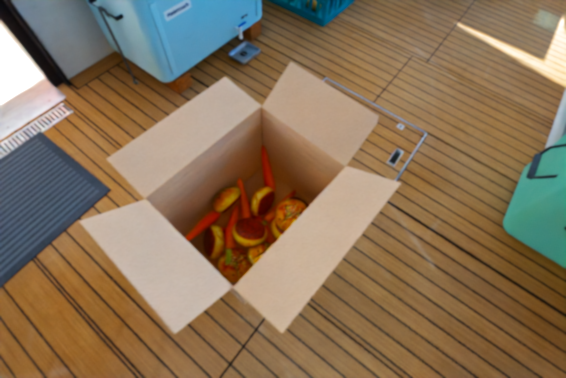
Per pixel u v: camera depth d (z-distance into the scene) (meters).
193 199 0.867
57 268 0.908
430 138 1.221
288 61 1.421
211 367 0.796
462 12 1.695
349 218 0.626
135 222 0.621
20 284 0.878
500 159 1.182
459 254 0.980
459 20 1.662
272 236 0.951
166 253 0.594
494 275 0.949
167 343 0.820
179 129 0.775
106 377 0.773
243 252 0.904
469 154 1.188
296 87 0.802
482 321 0.878
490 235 1.018
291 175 1.007
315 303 0.889
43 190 1.031
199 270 0.595
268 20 1.578
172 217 0.837
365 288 0.916
